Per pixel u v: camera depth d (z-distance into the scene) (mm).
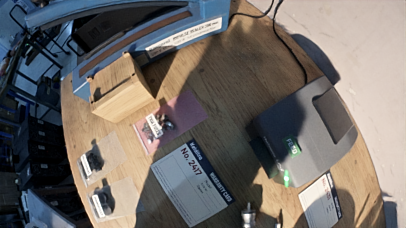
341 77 296
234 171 278
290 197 256
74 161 286
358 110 280
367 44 175
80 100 336
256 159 283
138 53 295
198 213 253
